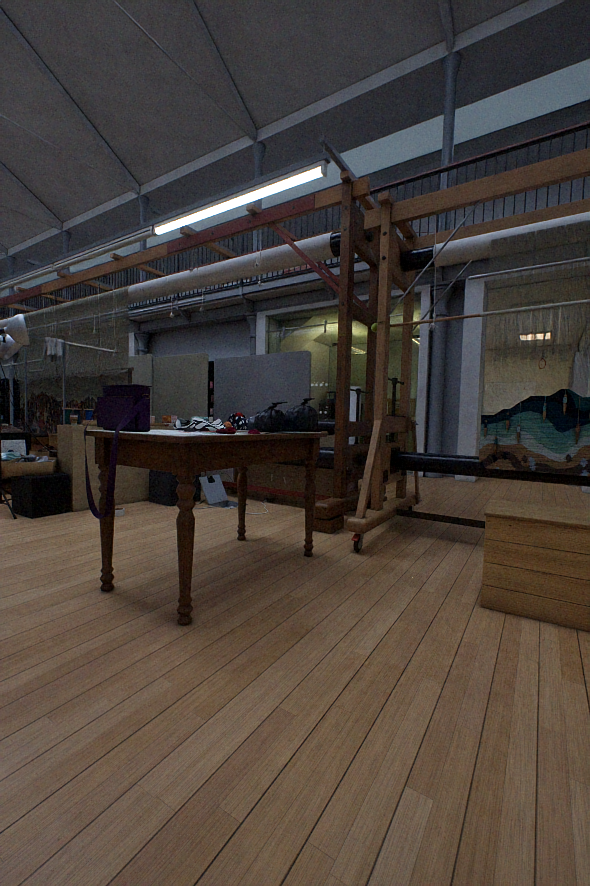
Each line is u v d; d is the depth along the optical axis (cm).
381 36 589.0
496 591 174.2
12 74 802.0
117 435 165.3
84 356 540.3
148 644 141.8
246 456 183.5
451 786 89.1
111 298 503.3
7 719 105.4
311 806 83.7
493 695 119.6
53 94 814.1
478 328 558.7
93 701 112.8
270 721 107.0
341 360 304.6
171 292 453.9
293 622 159.9
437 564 230.4
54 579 195.8
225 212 1061.8
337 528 295.5
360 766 93.7
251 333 785.9
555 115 693.4
